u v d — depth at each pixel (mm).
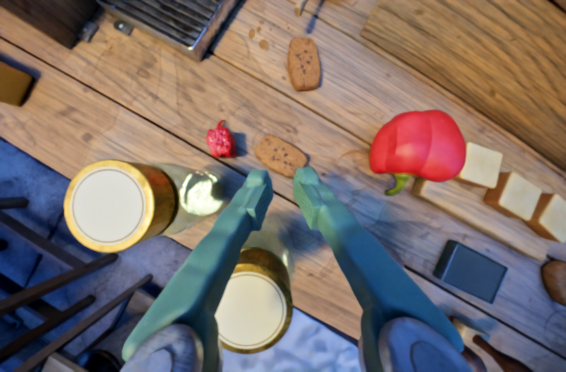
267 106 180
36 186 988
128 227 76
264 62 181
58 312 843
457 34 138
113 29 175
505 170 173
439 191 170
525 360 191
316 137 182
